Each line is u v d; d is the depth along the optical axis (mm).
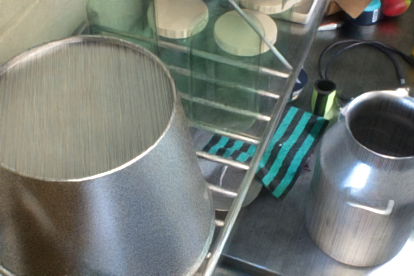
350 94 1570
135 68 502
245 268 1272
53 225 452
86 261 480
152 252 502
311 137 1466
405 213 1085
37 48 513
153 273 519
